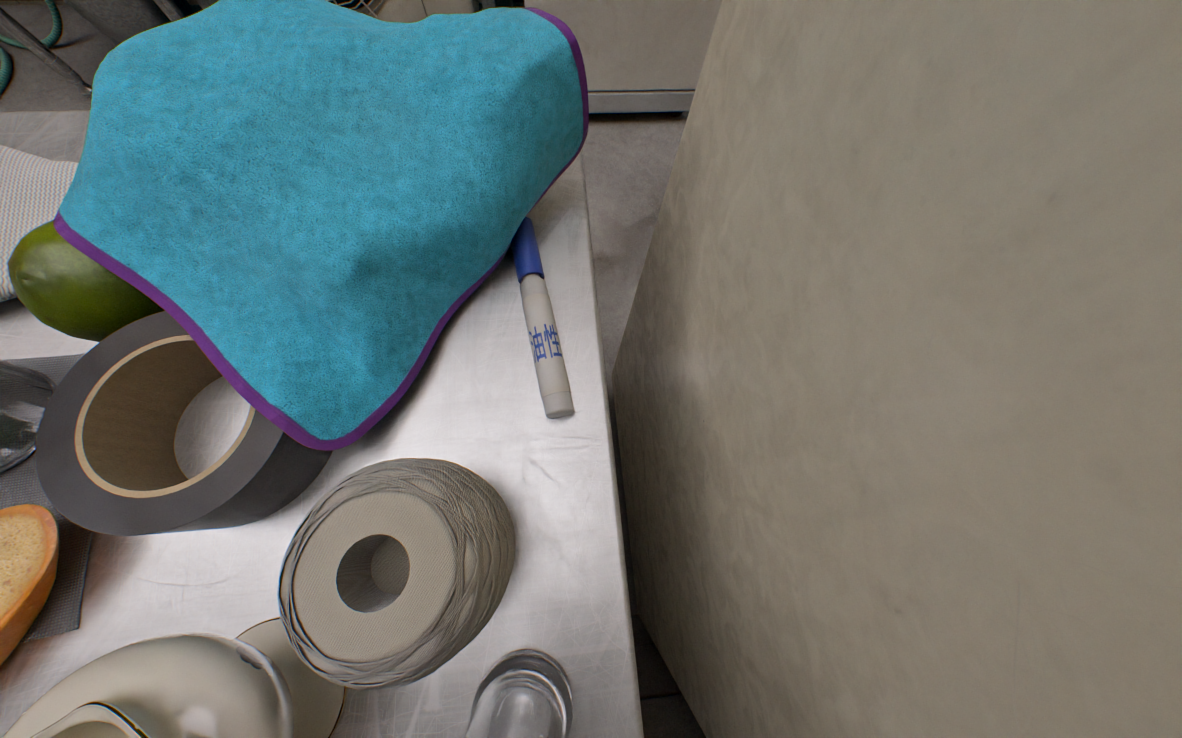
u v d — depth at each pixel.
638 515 0.739
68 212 0.201
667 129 1.394
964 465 0.118
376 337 0.226
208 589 0.223
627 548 0.981
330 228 0.202
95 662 0.147
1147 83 0.077
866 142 0.145
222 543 0.230
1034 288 0.097
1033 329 0.098
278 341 0.216
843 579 0.176
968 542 0.118
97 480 0.193
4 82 1.272
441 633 0.155
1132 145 0.079
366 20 0.244
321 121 0.213
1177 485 0.077
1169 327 0.076
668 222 0.404
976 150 0.108
